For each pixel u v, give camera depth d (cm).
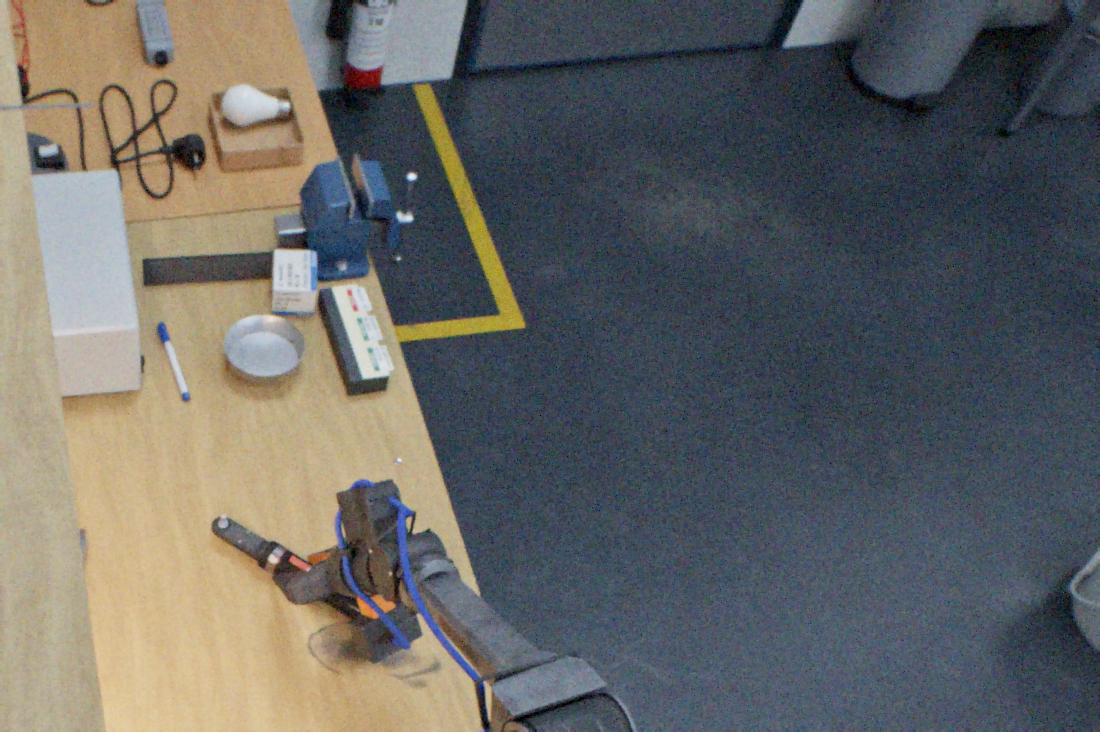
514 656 88.7
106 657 131.4
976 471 261.5
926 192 305.8
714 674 235.7
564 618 241.6
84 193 150.3
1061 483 260.1
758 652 238.3
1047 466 262.4
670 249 294.4
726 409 269.3
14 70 104.5
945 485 259.5
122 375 146.2
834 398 271.3
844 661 237.5
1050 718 231.8
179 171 170.6
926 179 308.2
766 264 292.2
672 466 261.1
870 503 256.8
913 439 265.7
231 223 165.5
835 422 267.8
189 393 150.2
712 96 323.7
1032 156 313.2
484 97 322.3
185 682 130.0
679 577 246.9
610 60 330.8
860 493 258.1
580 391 271.4
